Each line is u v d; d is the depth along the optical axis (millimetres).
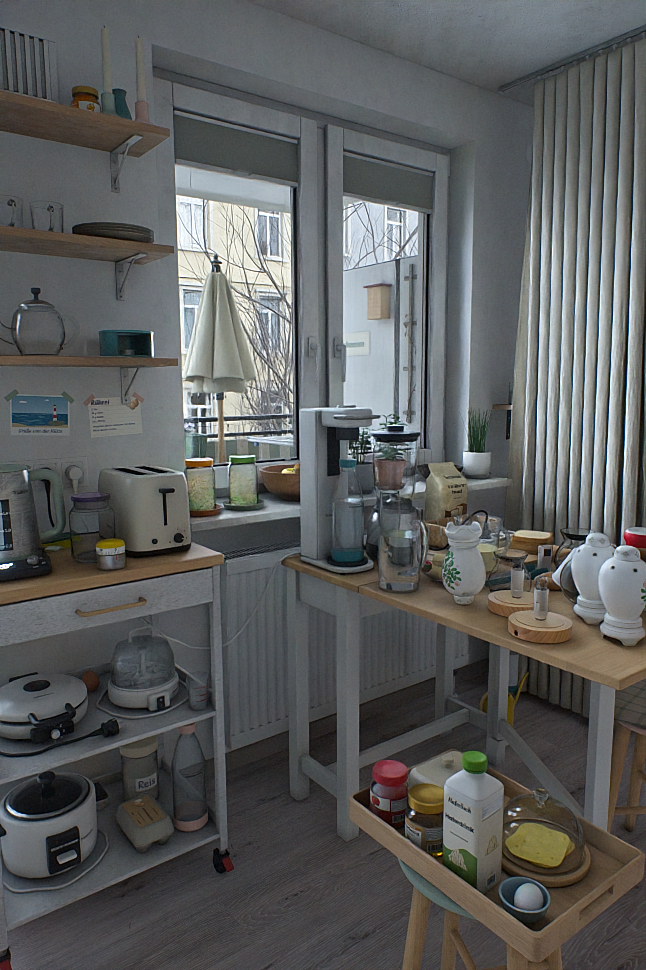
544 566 1829
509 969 1106
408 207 2617
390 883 1755
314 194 2349
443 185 2699
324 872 1796
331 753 2373
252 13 2033
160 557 1635
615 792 1744
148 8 1852
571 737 2468
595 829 1192
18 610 1394
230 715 2116
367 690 2444
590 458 2422
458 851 1089
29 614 1408
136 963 1518
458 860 1091
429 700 2763
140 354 1875
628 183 2222
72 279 1814
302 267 2355
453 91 2542
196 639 2158
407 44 2278
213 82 2112
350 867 1814
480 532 1543
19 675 1848
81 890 1565
